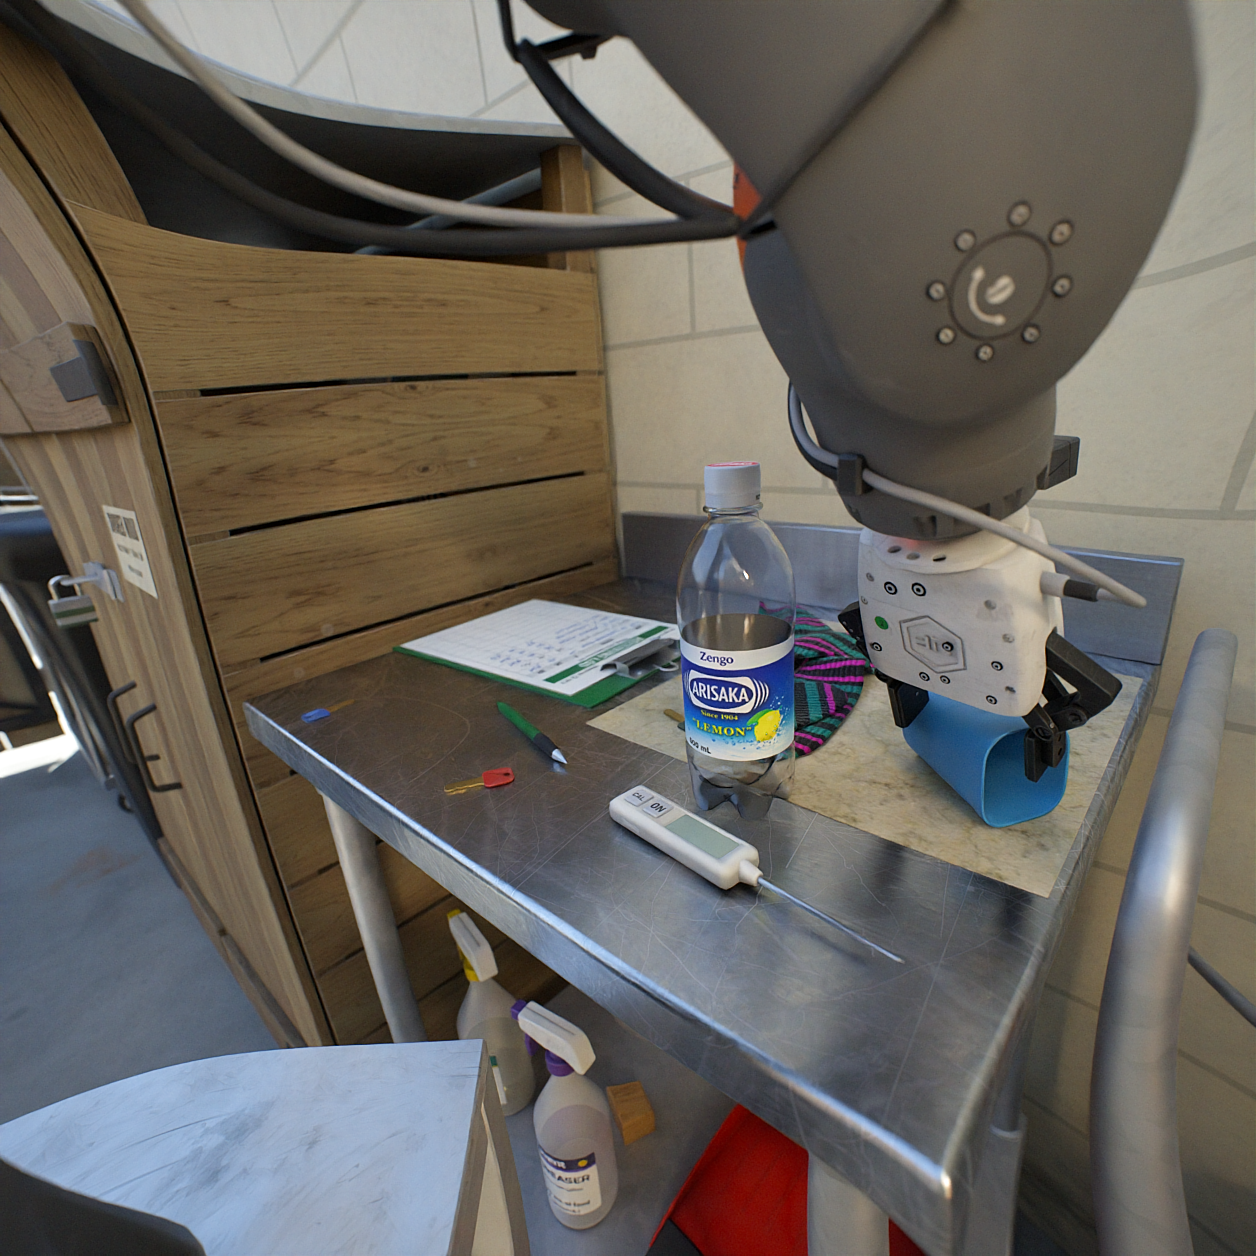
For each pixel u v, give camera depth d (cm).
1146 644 61.8
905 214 17.9
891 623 38.1
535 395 93.9
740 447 92.3
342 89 129.2
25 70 55.9
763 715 40.3
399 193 21.1
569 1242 74.2
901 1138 23.9
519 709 61.6
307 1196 34.1
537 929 37.1
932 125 16.7
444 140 76.7
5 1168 26.6
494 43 100.3
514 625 84.2
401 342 78.3
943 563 31.8
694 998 30.7
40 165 55.9
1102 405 63.0
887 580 36.2
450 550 88.5
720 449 94.6
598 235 20.5
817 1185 33.8
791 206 18.8
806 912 35.4
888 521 30.5
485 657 73.8
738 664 39.0
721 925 35.0
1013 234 18.0
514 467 93.5
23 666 242.6
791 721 42.3
